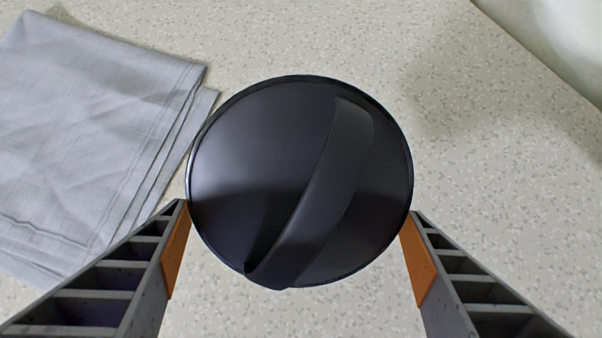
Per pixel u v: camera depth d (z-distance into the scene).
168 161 0.217
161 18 0.258
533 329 0.094
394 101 0.235
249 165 0.113
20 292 0.193
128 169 0.213
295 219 0.093
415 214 0.127
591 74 0.241
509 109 0.234
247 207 0.118
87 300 0.087
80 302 0.087
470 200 0.212
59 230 0.200
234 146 0.112
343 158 0.093
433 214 0.209
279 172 0.114
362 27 0.256
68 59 0.240
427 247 0.112
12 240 0.199
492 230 0.206
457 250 0.112
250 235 0.122
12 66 0.235
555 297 0.194
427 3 0.264
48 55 0.240
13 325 0.078
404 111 0.233
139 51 0.243
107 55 0.241
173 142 0.221
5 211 0.204
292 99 0.109
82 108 0.227
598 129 0.229
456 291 0.104
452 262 0.112
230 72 0.242
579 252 0.202
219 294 0.193
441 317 0.100
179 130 0.224
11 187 0.209
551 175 0.218
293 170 0.114
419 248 0.115
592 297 0.194
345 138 0.094
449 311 0.096
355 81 0.240
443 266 0.113
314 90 0.109
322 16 0.259
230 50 0.248
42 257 0.196
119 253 0.103
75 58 0.240
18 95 0.230
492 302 0.104
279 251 0.097
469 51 0.249
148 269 0.095
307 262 0.099
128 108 0.227
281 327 0.188
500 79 0.242
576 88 0.256
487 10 0.277
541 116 0.232
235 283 0.195
